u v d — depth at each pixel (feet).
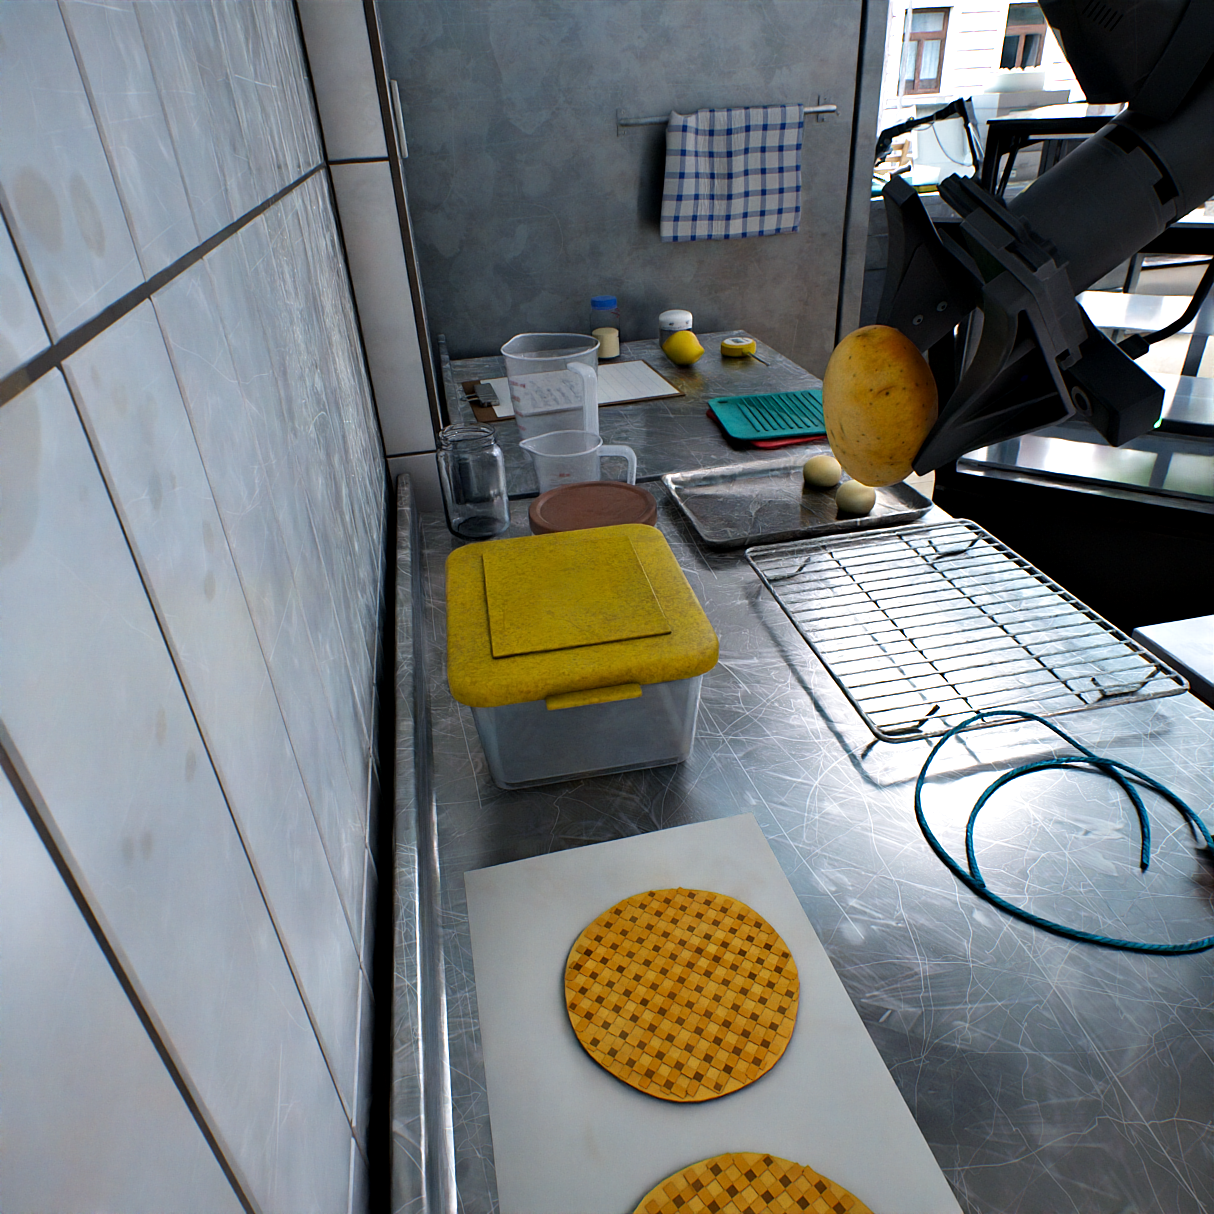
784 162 5.050
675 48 4.839
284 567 1.204
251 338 1.218
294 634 1.202
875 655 2.203
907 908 1.612
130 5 0.884
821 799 1.870
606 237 5.262
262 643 1.024
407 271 2.926
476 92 4.747
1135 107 1.212
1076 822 1.773
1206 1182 1.192
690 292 5.534
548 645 1.816
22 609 0.493
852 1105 1.305
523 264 5.241
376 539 2.489
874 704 2.144
